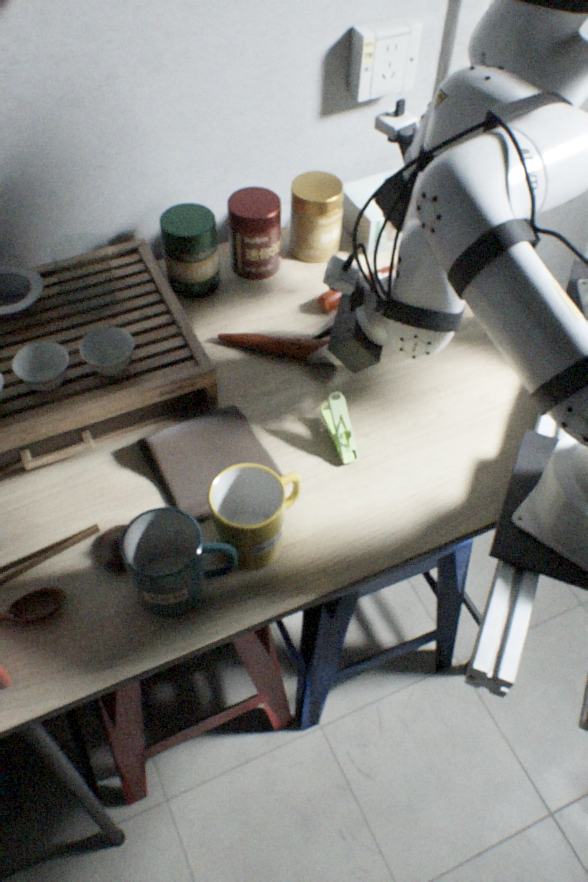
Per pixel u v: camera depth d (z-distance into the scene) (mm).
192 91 971
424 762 1398
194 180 1067
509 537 798
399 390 980
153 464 892
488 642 734
